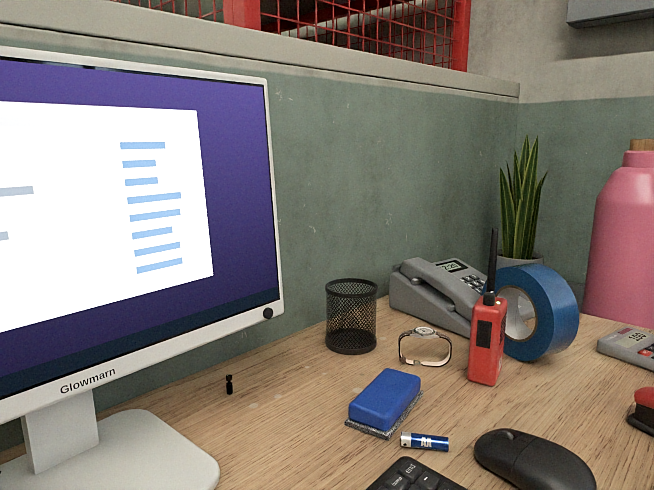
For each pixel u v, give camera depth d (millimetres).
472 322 605
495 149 1247
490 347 598
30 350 350
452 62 1316
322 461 472
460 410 559
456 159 1103
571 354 701
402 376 583
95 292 383
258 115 500
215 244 470
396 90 894
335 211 820
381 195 910
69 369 372
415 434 490
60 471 442
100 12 498
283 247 743
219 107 461
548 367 662
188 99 435
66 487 422
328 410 560
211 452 486
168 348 439
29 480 431
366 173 866
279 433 517
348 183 834
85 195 371
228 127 471
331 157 791
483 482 442
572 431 518
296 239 761
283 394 595
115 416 530
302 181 751
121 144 390
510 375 640
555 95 1245
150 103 407
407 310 856
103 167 380
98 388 559
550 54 1237
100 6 497
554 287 635
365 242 896
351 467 463
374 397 536
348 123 809
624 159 887
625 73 1129
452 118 1061
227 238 481
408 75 914
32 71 337
